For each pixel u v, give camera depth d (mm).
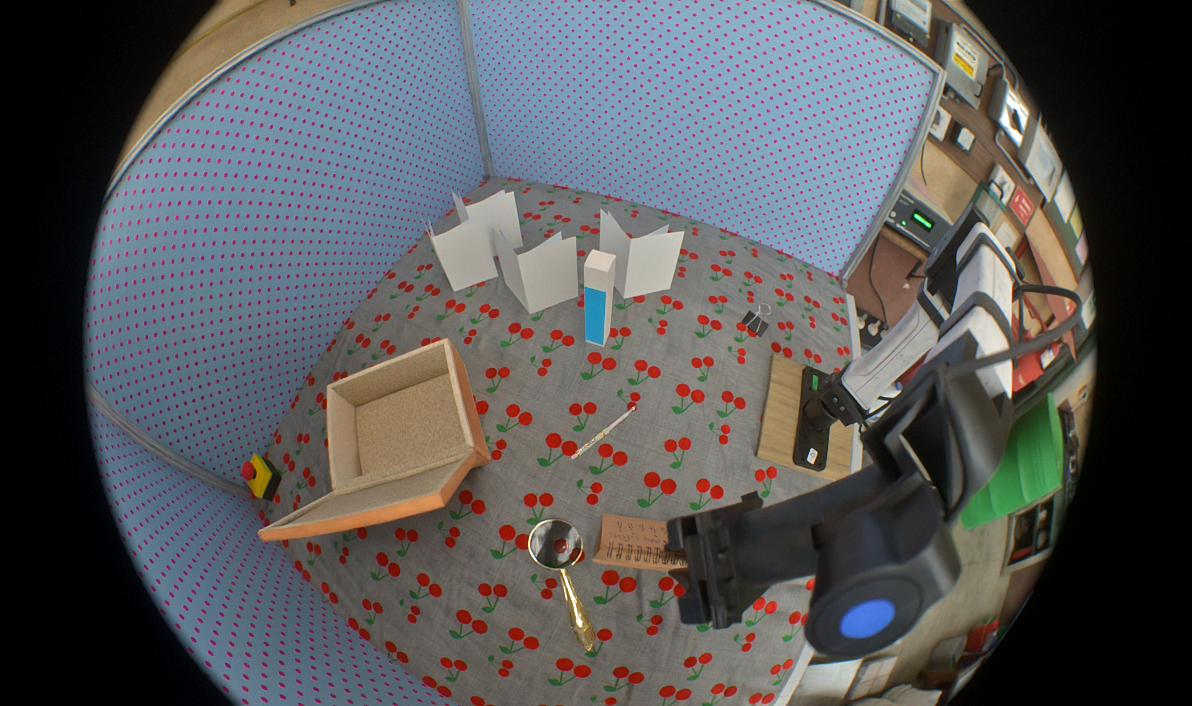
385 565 371
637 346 596
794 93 431
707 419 518
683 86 533
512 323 624
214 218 235
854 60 292
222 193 233
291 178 366
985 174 351
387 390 521
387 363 473
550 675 294
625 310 640
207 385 288
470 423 442
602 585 380
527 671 296
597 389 550
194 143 125
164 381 179
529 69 607
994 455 58
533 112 715
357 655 229
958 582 565
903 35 250
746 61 425
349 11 240
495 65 614
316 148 387
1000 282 89
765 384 551
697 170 693
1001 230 417
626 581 383
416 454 475
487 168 911
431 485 284
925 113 263
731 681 268
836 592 69
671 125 624
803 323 627
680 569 241
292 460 446
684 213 810
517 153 846
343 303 613
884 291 1025
